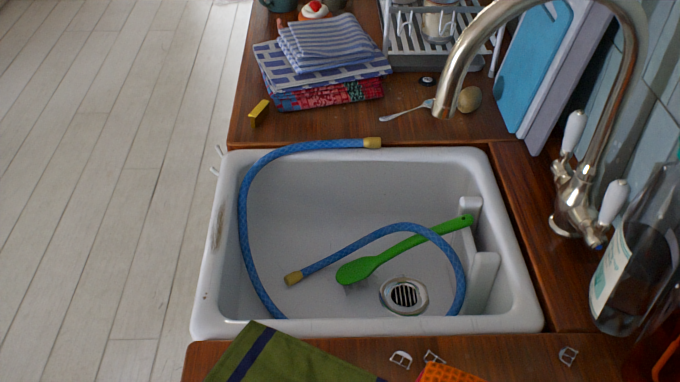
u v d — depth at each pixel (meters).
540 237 0.812
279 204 1.017
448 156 0.960
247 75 1.131
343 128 1.002
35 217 2.090
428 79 1.111
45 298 1.822
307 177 0.978
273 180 0.980
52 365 1.647
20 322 1.755
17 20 3.260
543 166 0.929
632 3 0.583
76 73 2.835
